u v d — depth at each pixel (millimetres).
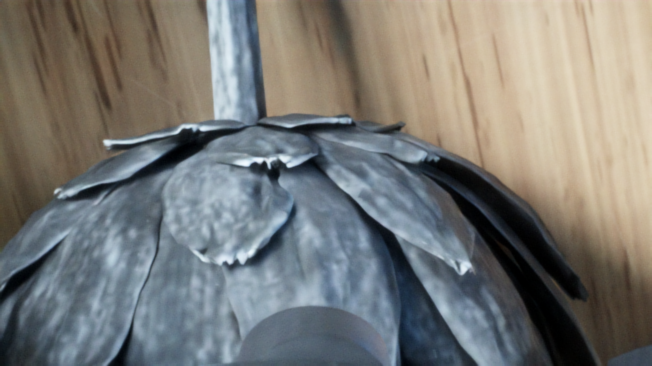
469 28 236
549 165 242
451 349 185
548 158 242
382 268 182
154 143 203
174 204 186
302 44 239
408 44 237
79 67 243
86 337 180
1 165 250
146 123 245
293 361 95
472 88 239
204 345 176
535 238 221
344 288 178
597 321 251
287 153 192
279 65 240
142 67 242
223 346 176
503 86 238
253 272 179
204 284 180
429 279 187
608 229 245
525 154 242
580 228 245
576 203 244
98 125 246
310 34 238
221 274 181
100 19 240
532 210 215
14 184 251
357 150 198
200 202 185
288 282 178
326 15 237
